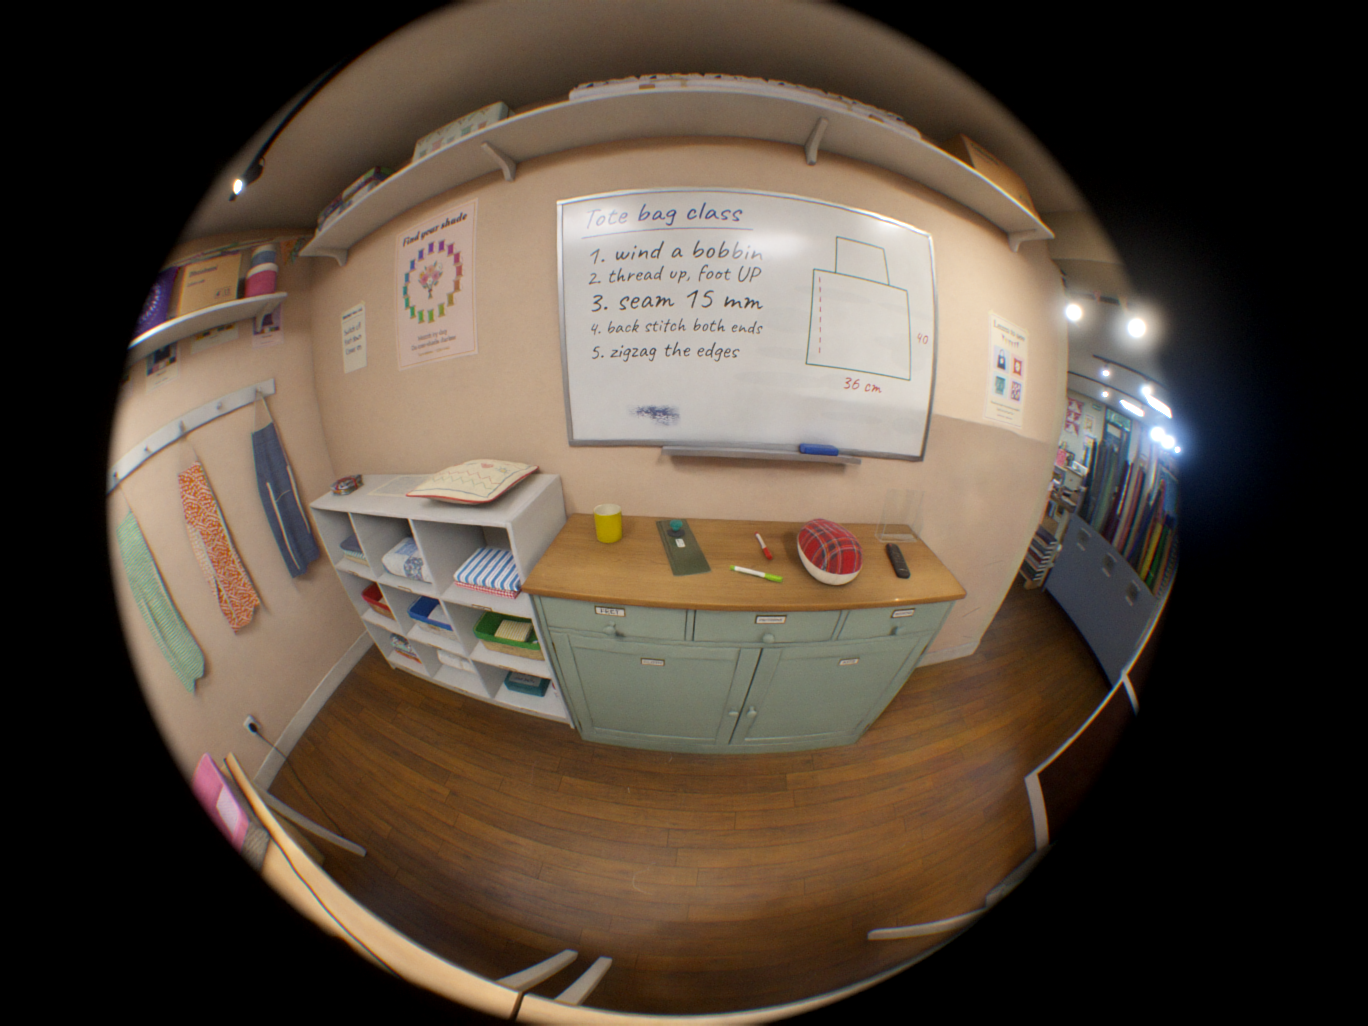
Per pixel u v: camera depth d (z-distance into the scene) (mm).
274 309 691
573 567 874
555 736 1198
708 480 1057
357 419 1157
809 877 517
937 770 722
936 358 735
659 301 838
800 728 978
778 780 951
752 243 721
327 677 1115
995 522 914
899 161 405
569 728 1242
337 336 989
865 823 654
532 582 814
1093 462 814
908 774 777
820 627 746
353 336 981
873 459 934
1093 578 728
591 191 709
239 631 613
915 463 908
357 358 1026
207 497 495
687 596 759
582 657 920
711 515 1106
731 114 441
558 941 329
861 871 457
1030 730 556
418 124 411
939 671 1213
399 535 1187
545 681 1324
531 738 1176
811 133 444
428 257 828
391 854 473
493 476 889
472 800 848
